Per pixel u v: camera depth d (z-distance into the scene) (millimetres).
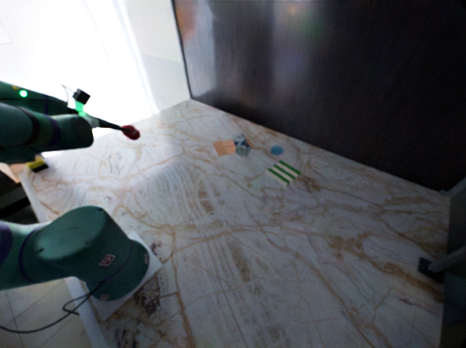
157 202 902
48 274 465
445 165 830
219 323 562
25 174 1084
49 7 2357
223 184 975
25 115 414
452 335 1134
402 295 603
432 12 643
